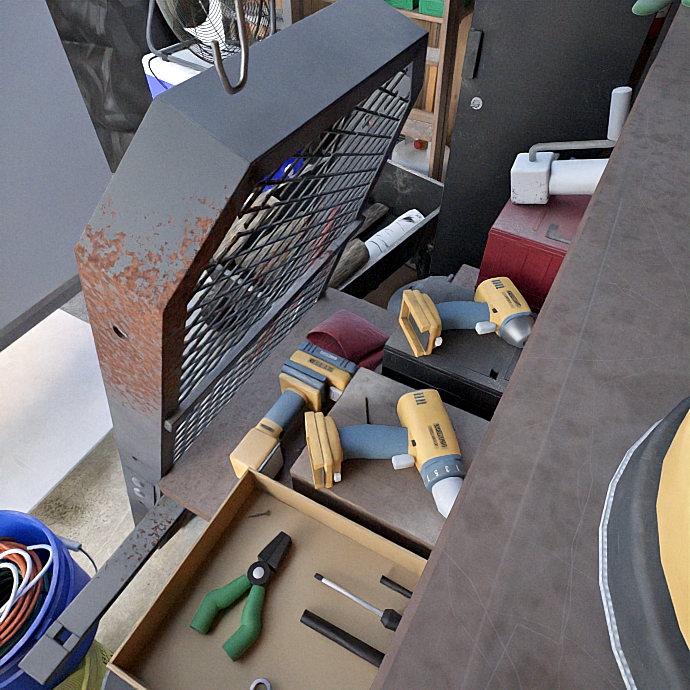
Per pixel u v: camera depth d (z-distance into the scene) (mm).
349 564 679
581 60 1285
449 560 112
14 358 1766
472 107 1502
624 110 715
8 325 1091
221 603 626
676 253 183
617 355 151
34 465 1499
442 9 1946
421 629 103
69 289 1207
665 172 219
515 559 113
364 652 600
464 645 102
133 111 2630
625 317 162
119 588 828
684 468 91
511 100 1434
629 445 131
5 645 911
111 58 2514
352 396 787
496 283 807
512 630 103
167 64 1985
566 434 133
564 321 160
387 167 2125
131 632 575
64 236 1124
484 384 748
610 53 1245
